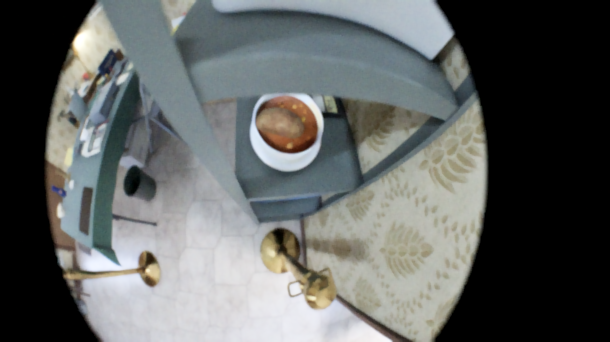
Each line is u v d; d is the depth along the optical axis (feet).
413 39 0.277
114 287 2.990
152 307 3.021
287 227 3.905
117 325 2.447
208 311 3.175
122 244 3.546
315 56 0.246
